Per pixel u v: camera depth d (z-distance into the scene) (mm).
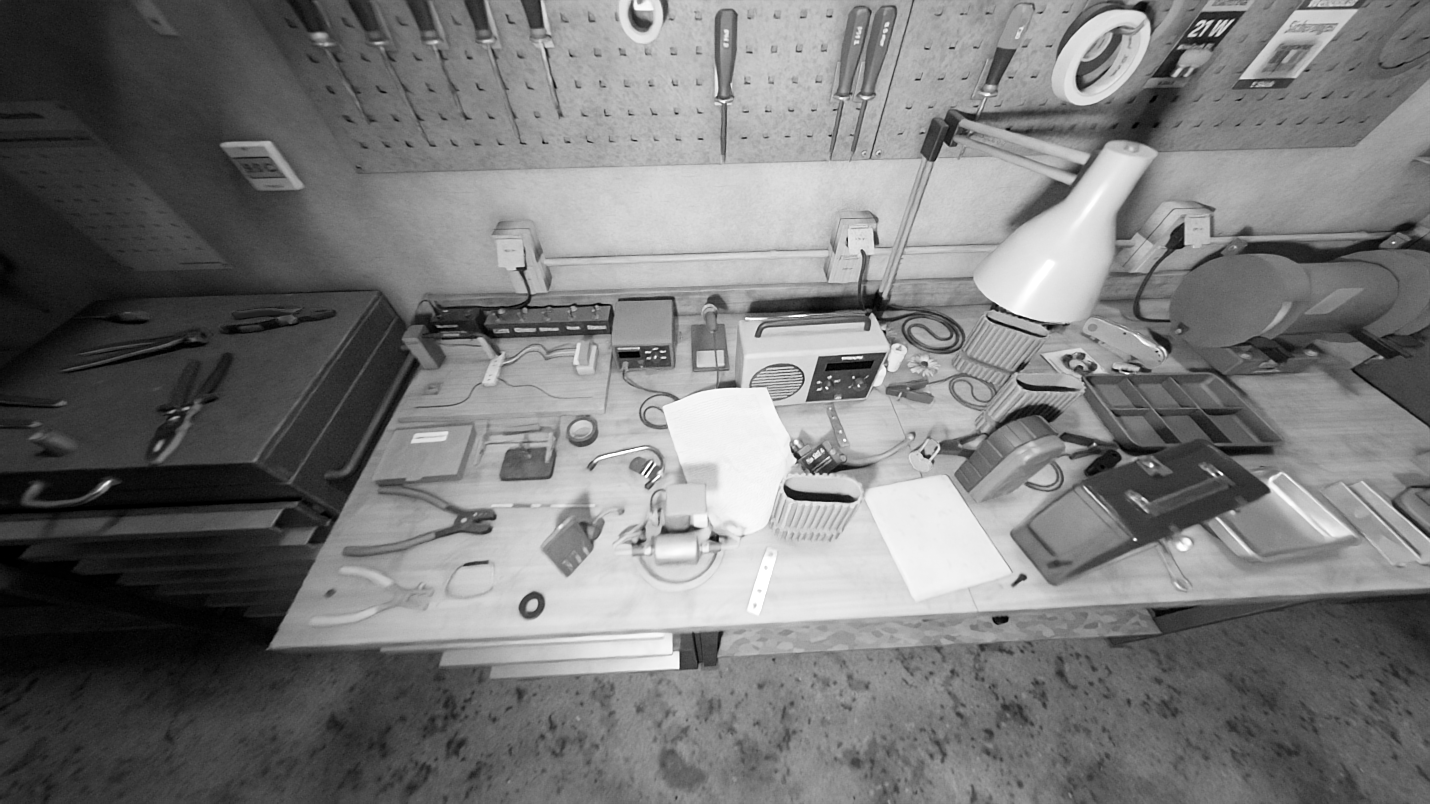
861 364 740
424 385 845
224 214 787
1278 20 623
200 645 1369
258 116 670
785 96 670
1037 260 462
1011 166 784
